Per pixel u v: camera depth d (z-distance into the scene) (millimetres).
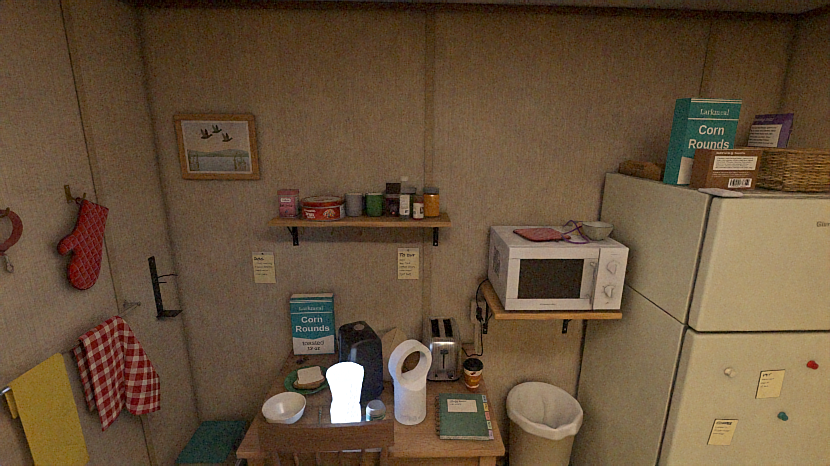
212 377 2019
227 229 1826
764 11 1623
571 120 1744
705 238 1151
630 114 1744
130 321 1569
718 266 1129
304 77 1670
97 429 1395
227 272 1878
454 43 1652
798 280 1147
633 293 1525
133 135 1583
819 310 1174
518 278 1501
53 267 1222
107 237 1439
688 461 1304
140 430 1624
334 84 1680
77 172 1311
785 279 1145
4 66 1063
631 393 1532
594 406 1840
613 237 1677
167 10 1591
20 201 1114
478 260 1897
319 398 1565
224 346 1976
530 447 1796
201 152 1719
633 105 1734
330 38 1634
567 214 1851
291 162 1757
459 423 1412
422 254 1882
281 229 1833
